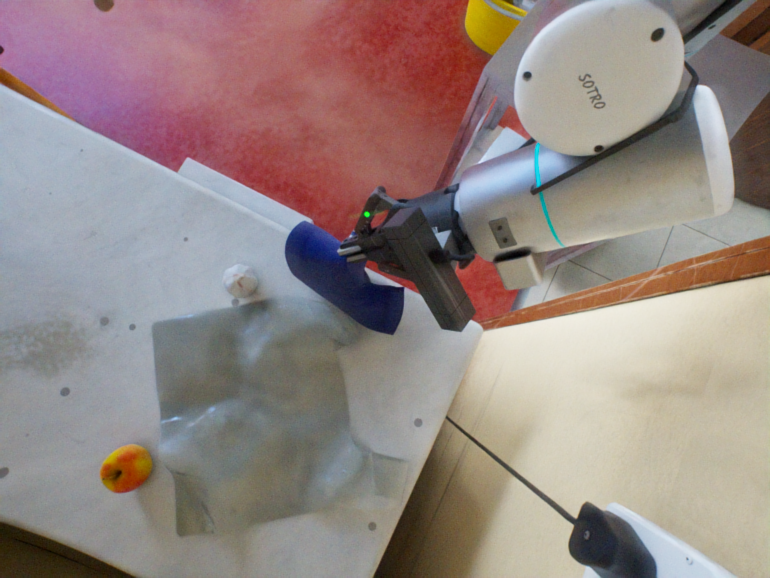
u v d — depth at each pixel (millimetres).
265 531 619
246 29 1722
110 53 1678
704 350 427
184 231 695
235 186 733
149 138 1621
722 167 289
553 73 286
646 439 443
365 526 626
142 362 655
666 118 282
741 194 1634
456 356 676
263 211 727
